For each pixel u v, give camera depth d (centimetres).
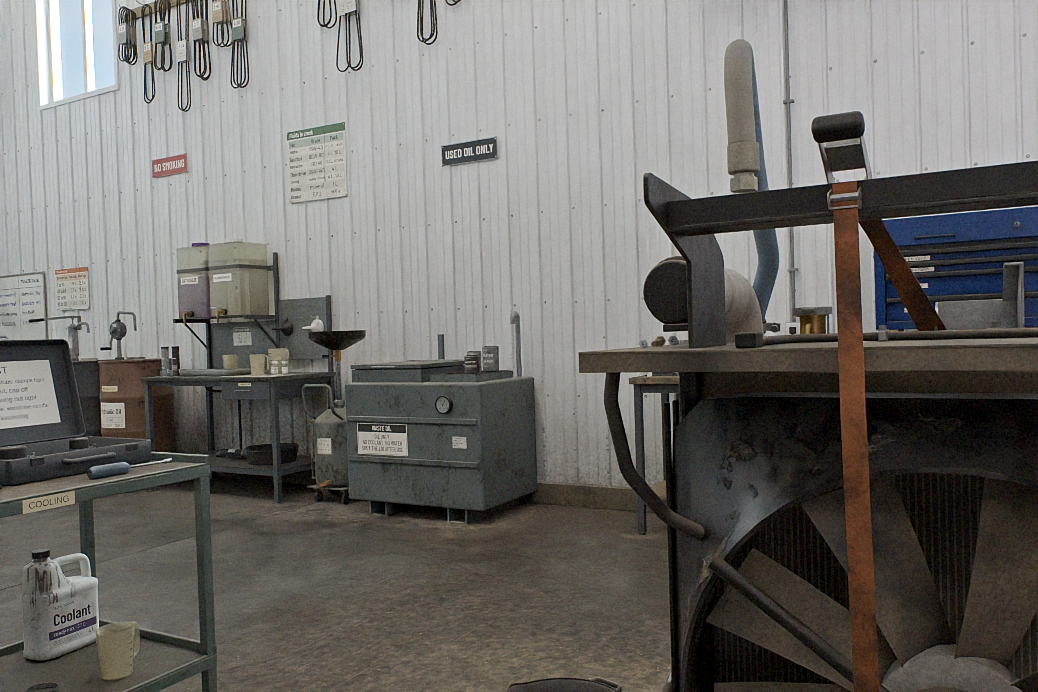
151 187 740.1
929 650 110.6
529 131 552.8
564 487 545.9
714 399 131.3
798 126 468.3
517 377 541.5
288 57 656.1
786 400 125.6
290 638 318.7
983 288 376.3
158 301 741.7
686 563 128.4
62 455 208.4
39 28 815.4
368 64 614.9
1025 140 415.6
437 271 592.6
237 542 474.9
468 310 581.0
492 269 570.2
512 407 525.0
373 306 622.3
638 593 359.4
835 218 98.5
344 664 291.4
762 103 478.0
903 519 114.6
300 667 290.0
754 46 478.9
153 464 218.2
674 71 502.9
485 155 567.5
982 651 107.6
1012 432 107.5
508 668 283.3
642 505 461.6
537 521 503.3
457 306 585.4
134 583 399.5
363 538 474.7
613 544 443.2
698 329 121.8
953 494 126.2
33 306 830.4
